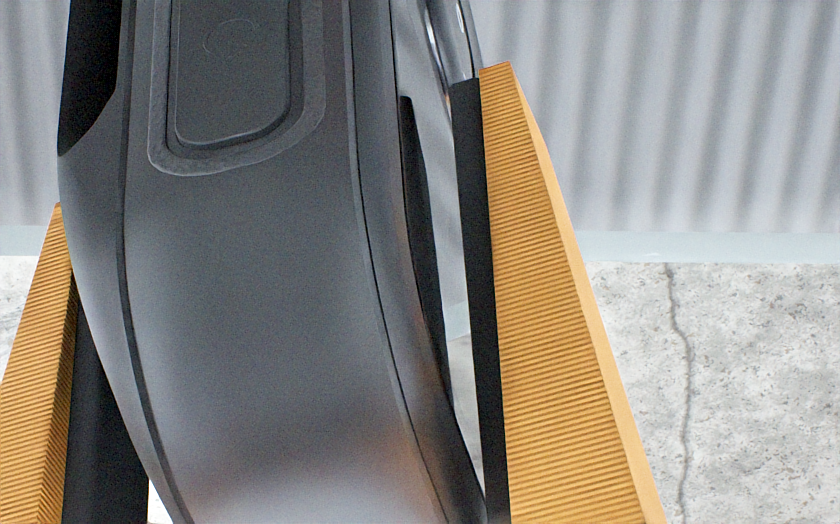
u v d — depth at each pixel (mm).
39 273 126
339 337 97
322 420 98
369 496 101
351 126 102
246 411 99
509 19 287
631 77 293
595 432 100
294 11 108
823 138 300
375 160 101
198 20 109
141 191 103
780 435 1525
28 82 293
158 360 99
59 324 122
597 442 100
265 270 98
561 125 298
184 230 100
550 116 297
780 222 310
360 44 107
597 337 109
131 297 100
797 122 298
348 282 98
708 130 299
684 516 1580
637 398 1500
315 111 102
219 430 99
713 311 1447
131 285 101
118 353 101
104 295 102
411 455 100
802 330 1459
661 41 289
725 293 1436
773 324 1455
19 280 1425
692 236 317
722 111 297
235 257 99
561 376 103
